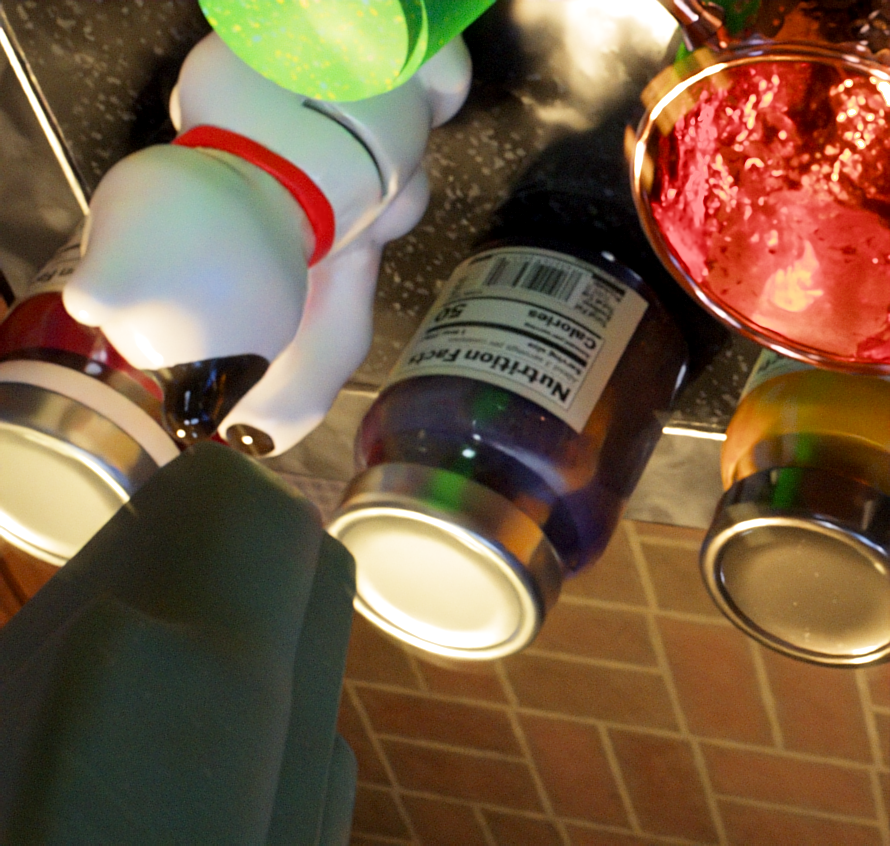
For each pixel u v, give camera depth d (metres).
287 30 0.427
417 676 2.575
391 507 0.534
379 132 0.525
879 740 2.399
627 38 0.543
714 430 0.644
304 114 0.516
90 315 0.471
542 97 0.566
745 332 0.465
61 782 0.086
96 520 0.575
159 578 0.108
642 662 2.420
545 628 2.426
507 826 2.774
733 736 2.476
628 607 2.351
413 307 0.641
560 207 0.594
